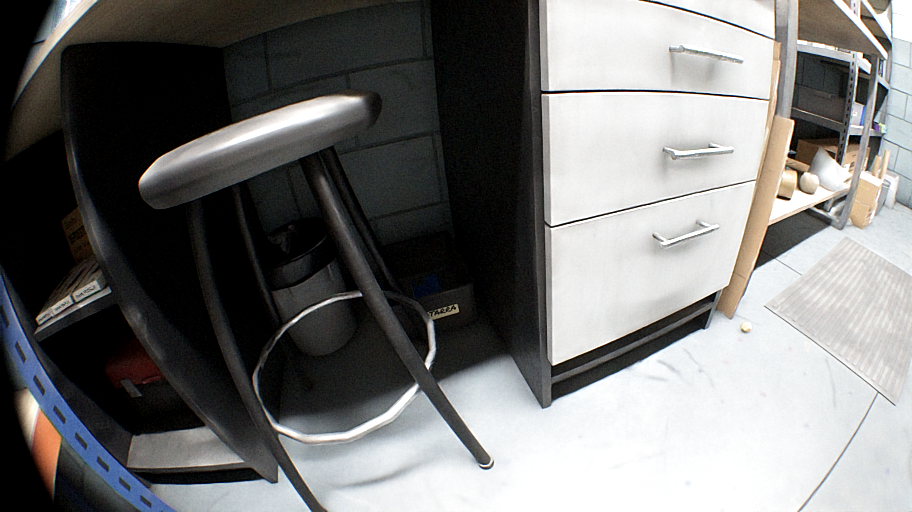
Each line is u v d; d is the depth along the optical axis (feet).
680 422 1.821
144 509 0.306
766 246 3.560
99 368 0.764
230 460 1.126
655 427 1.813
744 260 2.378
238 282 1.748
